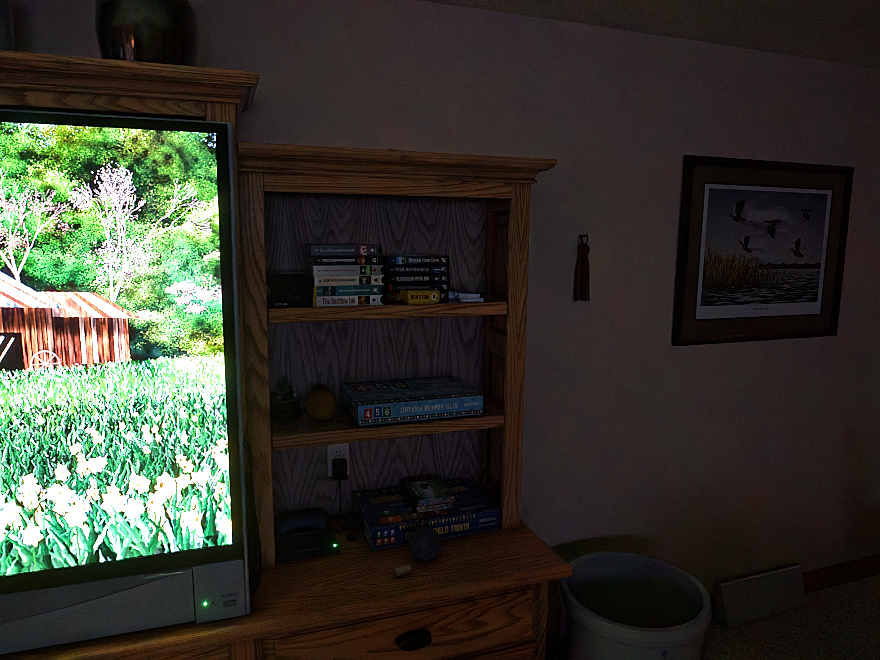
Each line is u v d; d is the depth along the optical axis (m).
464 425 1.835
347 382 1.975
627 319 2.323
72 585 1.343
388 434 1.758
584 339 2.272
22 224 1.218
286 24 1.779
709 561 2.648
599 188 2.202
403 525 1.817
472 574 1.682
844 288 2.687
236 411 1.405
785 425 2.684
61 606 1.341
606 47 2.132
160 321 1.329
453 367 2.091
